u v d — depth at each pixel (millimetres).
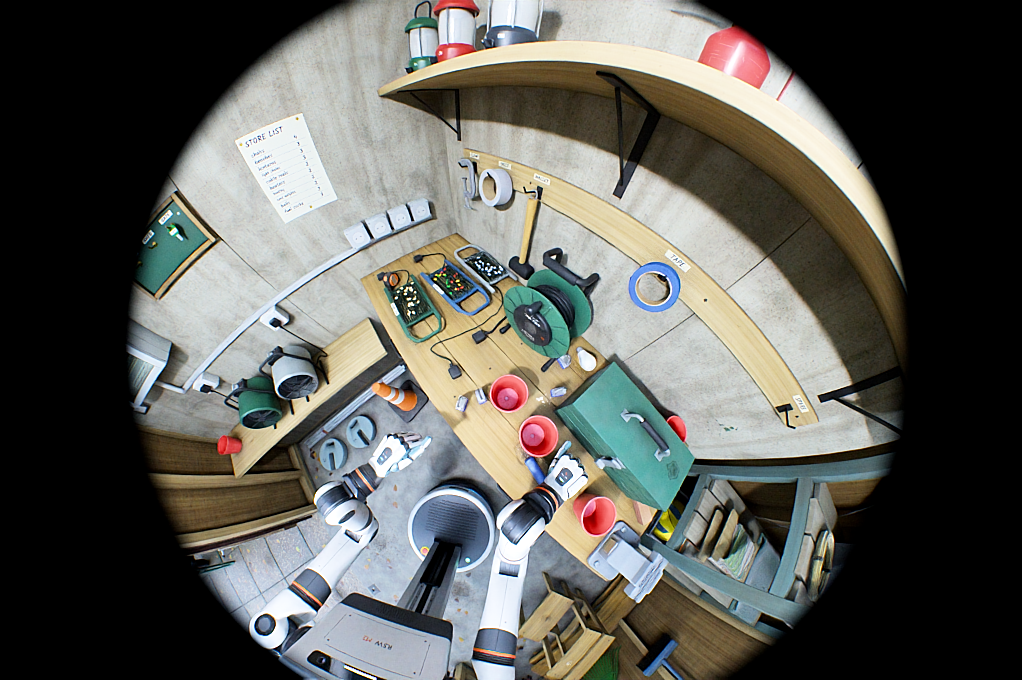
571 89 200
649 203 290
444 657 125
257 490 498
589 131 262
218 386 360
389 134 390
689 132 157
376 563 752
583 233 453
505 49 96
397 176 529
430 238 865
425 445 358
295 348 587
